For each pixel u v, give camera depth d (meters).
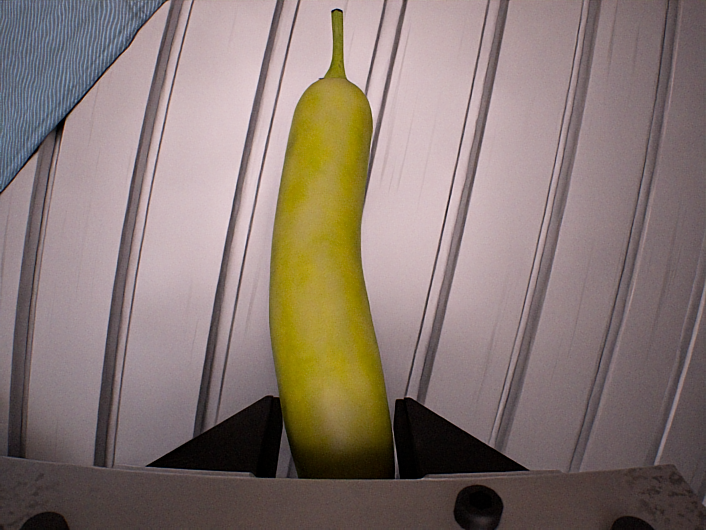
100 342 0.226
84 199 0.219
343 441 0.096
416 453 0.097
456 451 0.097
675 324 0.251
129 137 0.218
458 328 0.240
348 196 0.126
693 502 0.058
